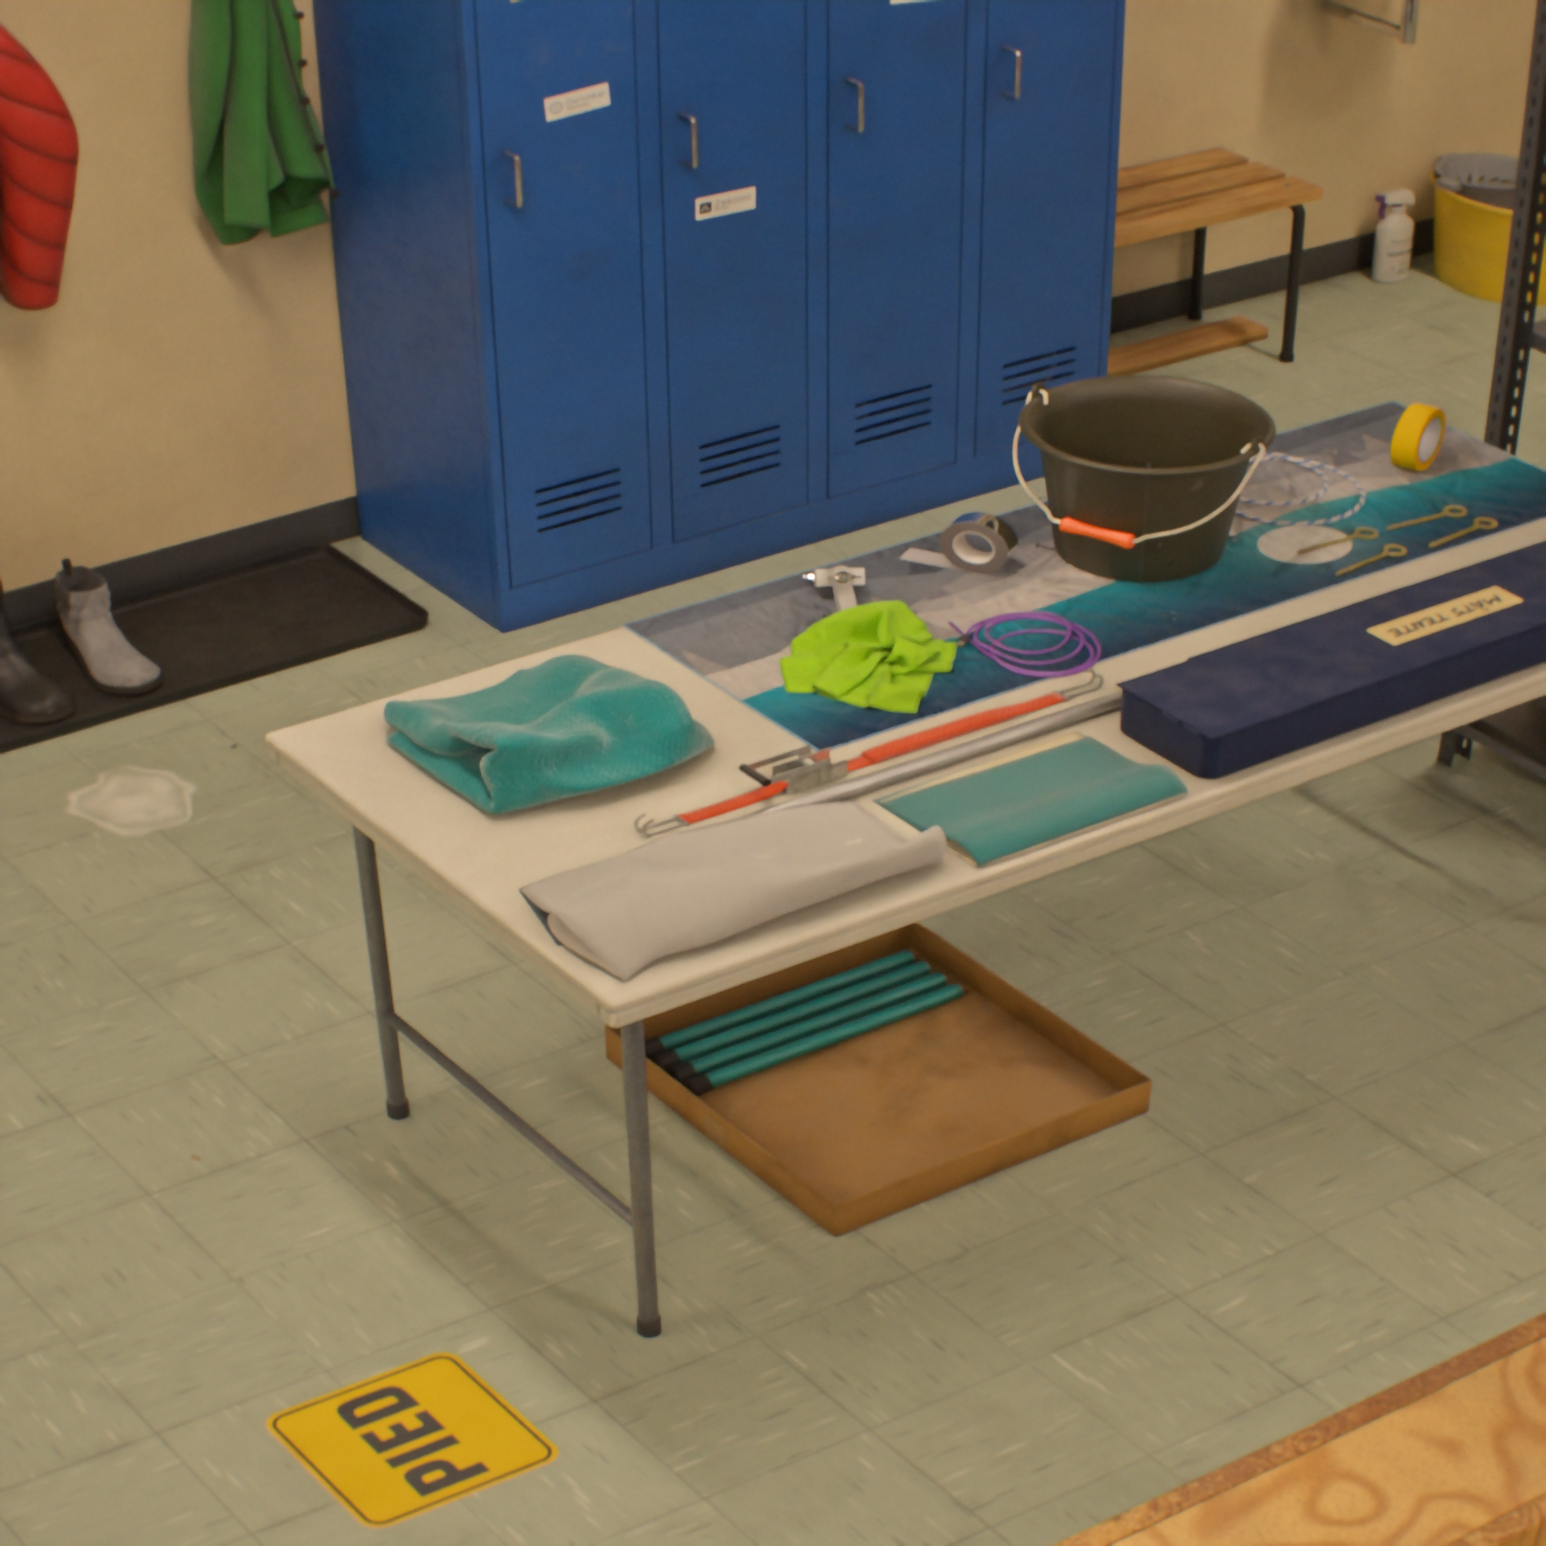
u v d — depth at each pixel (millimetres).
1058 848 3954
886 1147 4523
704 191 5434
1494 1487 1296
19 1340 4180
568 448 5598
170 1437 4026
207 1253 4336
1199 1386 4106
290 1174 4482
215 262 5570
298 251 5649
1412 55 6855
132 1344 4177
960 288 5875
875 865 3840
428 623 5797
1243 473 4449
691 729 4071
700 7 5208
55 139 5004
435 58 5100
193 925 4998
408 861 3976
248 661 5678
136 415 5664
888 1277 4296
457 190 5223
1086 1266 4311
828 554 6008
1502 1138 4533
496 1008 4814
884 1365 4147
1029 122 5731
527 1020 4789
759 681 4288
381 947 4379
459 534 5735
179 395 5689
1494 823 5226
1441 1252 4324
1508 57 7020
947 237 5785
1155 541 4451
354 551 6030
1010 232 5859
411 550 5919
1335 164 6920
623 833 3982
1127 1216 4399
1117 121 5842
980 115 5661
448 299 5403
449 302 5405
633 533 5789
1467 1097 4614
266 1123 4579
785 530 5984
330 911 5030
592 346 5498
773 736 4172
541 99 5149
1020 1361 4151
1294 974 4876
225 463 5827
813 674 4298
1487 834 5199
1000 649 4357
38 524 5682
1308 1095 4624
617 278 5443
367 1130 4566
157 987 4859
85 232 5394
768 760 4054
